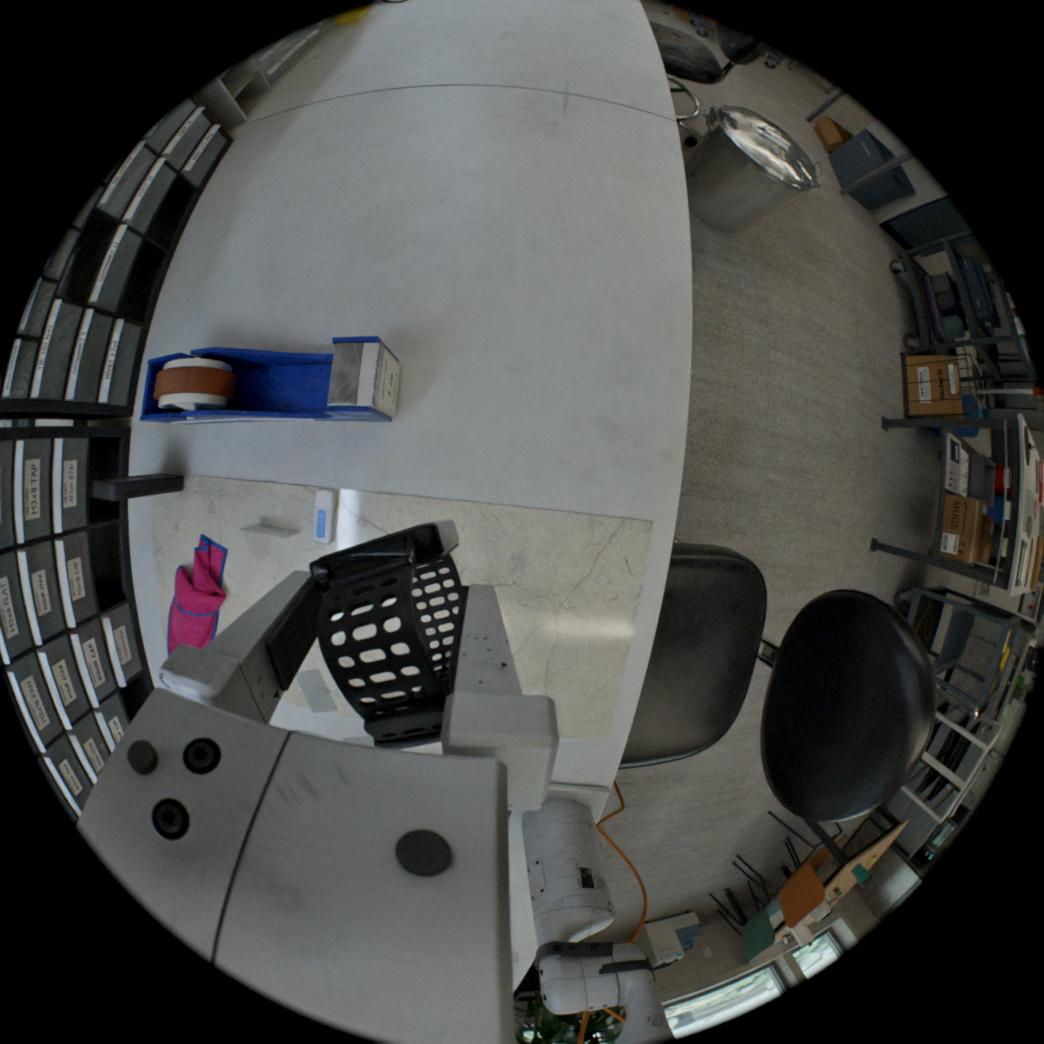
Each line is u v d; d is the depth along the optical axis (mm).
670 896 1676
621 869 1558
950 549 929
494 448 409
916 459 1372
